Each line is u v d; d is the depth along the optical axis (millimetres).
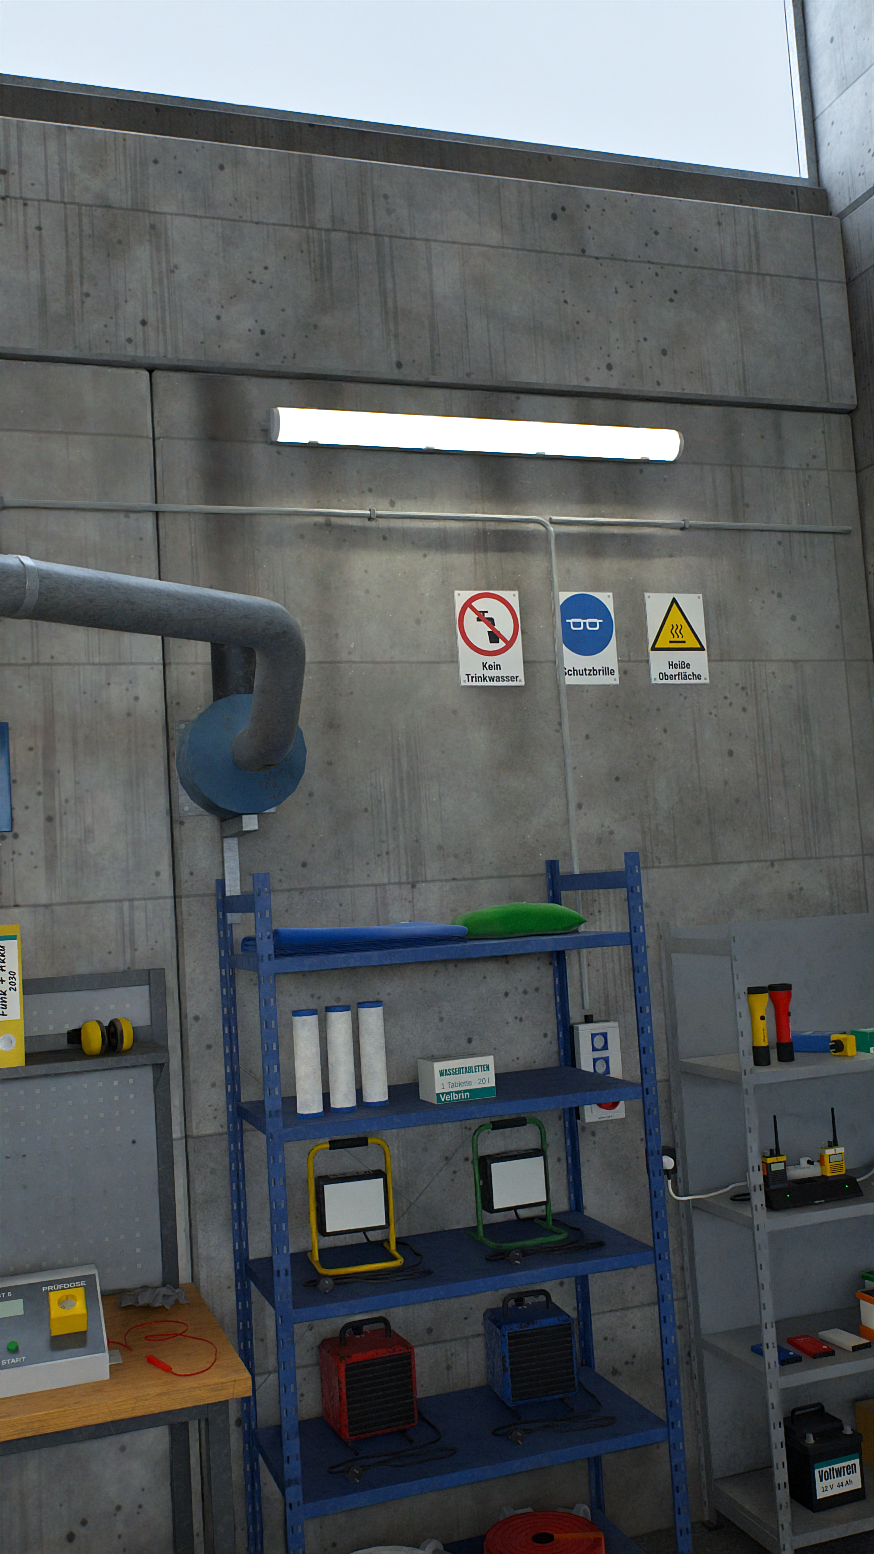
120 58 3854
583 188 4128
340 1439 3342
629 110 4388
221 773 3273
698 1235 3909
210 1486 2749
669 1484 3821
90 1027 3160
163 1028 3450
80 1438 2676
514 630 3935
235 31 3976
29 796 3455
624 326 4124
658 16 4463
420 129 4088
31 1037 3340
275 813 3656
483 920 3445
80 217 3617
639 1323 3842
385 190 3914
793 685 4228
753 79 4560
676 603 4118
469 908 3807
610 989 3920
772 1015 4061
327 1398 3342
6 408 3537
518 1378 3400
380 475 3855
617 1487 3771
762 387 4263
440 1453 3222
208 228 3729
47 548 3534
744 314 4270
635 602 4078
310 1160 3399
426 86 4160
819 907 4175
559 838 3918
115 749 3537
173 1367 2821
